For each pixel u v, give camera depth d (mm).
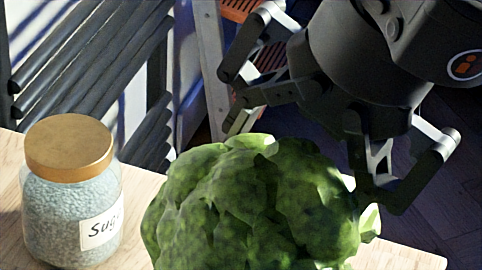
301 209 558
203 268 566
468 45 464
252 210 563
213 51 2069
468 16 451
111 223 845
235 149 590
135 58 1642
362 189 601
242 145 609
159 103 1820
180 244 583
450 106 2561
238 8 2032
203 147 606
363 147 577
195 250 571
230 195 565
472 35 459
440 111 2543
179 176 598
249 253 560
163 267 591
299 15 2576
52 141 814
